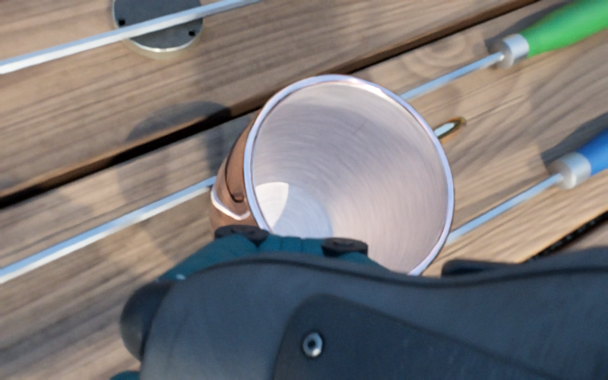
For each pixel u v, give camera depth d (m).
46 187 0.304
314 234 0.314
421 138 0.247
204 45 0.341
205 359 0.085
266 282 0.085
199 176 0.312
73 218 0.289
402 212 0.279
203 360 0.085
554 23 0.383
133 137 0.311
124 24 0.327
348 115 0.272
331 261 0.087
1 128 0.296
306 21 0.365
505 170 0.361
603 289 0.062
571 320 0.062
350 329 0.073
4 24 0.317
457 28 0.408
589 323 0.061
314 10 0.370
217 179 0.246
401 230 0.278
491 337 0.065
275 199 0.313
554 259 0.070
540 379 0.059
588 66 0.409
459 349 0.065
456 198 0.345
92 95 0.314
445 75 0.355
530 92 0.388
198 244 0.299
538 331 0.062
